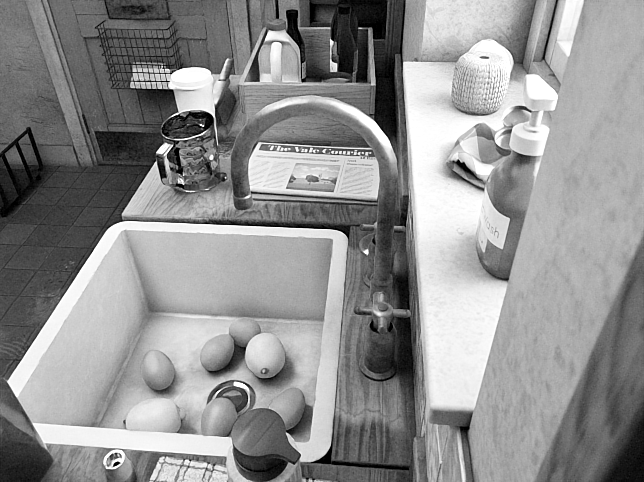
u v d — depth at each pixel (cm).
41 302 215.6
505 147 60.8
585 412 15.1
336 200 108.0
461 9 87.8
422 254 52.8
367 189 109.0
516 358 28.7
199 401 100.2
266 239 103.0
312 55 152.7
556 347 22.9
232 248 105.1
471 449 38.9
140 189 113.5
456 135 71.9
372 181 111.3
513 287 29.8
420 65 91.8
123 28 251.6
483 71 72.3
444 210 58.5
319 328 113.9
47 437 69.8
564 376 21.8
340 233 102.5
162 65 247.7
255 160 119.2
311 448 68.0
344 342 80.2
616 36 18.5
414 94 82.5
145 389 102.5
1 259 237.4
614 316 13.6
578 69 21.8
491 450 33.1
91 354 94.6
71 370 88.4
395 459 65.6
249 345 102.8
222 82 141.9
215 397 100.9
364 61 152.9
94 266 96.1
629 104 17.3
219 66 258.7
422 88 84.2
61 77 267.2
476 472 37.0
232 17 243.7
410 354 78.2
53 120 284.5
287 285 109.7
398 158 115.4
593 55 20.3
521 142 43.8
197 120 113.5
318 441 68.7
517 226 45.6
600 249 19.0
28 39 258.4
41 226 256.2
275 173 114.6
